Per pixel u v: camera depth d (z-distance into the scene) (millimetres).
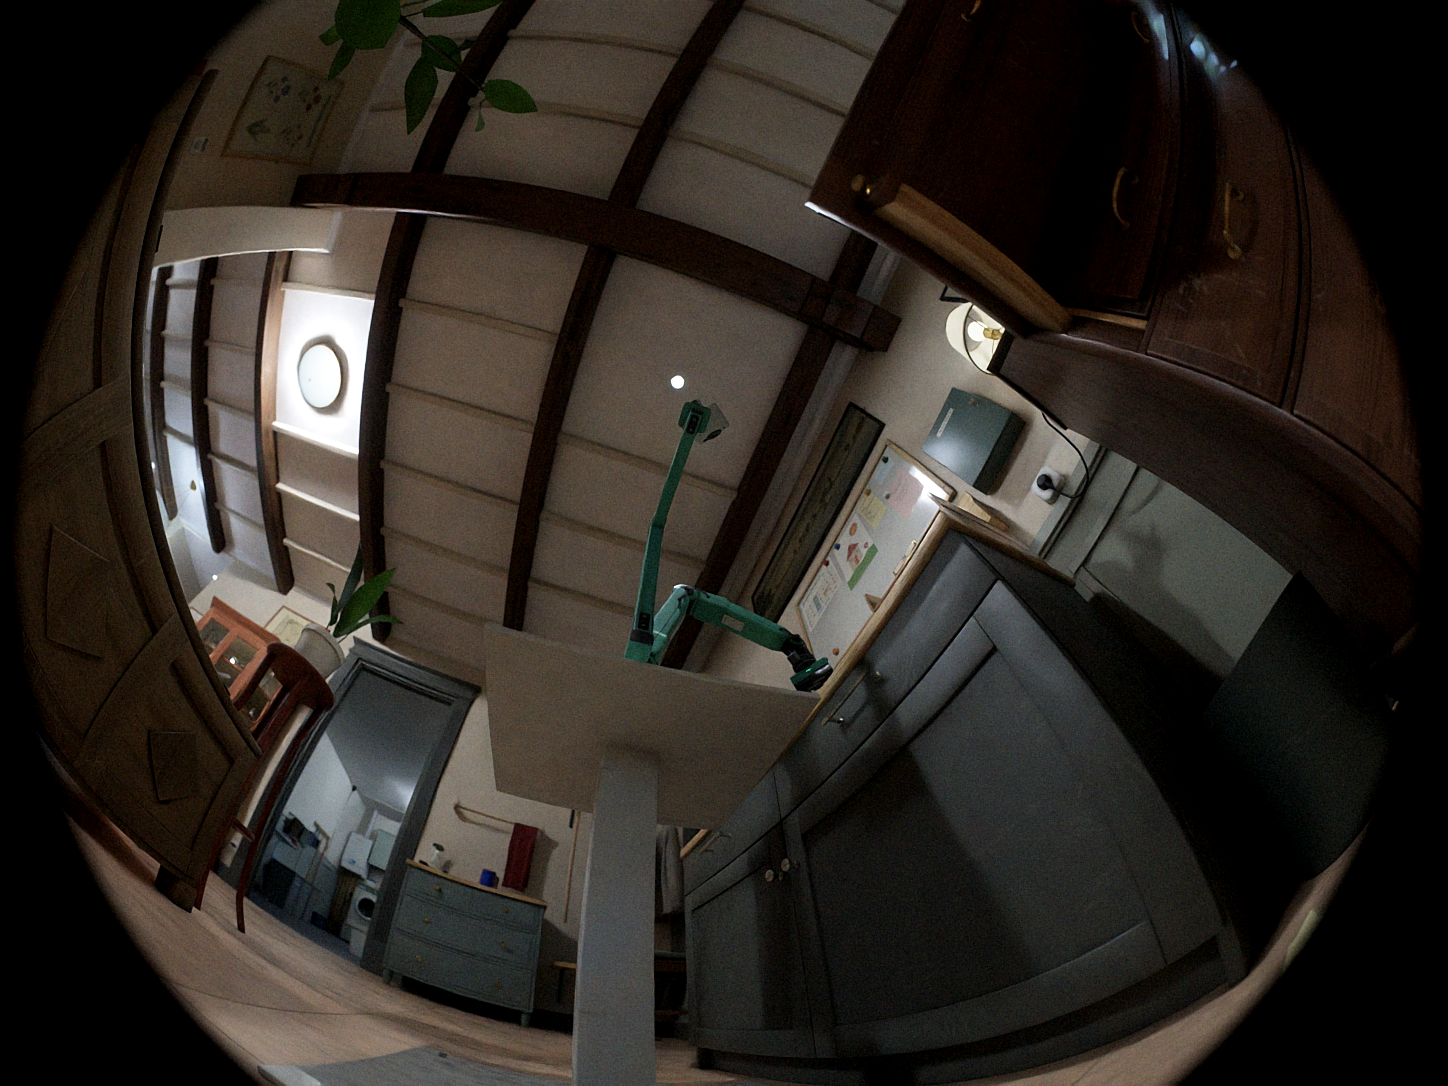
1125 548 657
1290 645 147
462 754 2687
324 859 3435
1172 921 115
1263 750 147
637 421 2542
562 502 2768
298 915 2030
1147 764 241
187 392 1770
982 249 355
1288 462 135
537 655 602
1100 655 438
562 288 2114
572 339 2114
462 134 1510
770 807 883
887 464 1717
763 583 2706
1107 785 267
